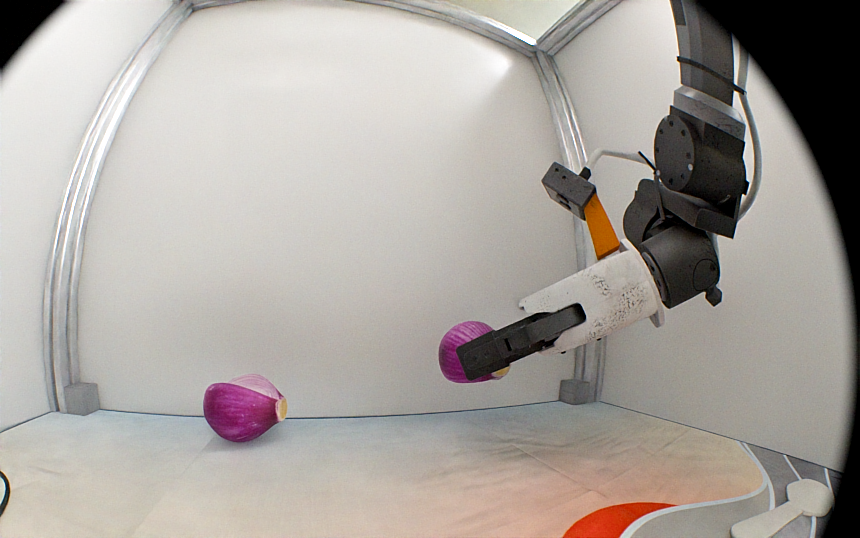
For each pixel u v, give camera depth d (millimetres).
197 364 277
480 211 339
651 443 197
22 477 71
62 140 117
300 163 279
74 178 167
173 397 272
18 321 132
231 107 243
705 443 161
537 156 357
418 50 288
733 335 155
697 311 209
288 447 227
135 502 111
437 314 338
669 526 84
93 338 235
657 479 134
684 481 118
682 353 236
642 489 129
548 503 141
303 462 202
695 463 134
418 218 320
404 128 302
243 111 249
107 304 237
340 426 290
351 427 288
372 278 315
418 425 300
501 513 138
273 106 258
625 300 133
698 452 149
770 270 85
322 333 308
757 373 118
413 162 311
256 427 210
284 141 270
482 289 350
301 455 214
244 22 207
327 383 315
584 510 126
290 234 288
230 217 268
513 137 343
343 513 142
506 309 362
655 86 144
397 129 301
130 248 238
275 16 218
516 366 375
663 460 158
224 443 219
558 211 374
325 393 316
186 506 123
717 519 65
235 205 268
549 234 372
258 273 285
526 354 190
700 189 74
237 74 233
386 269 318
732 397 154
